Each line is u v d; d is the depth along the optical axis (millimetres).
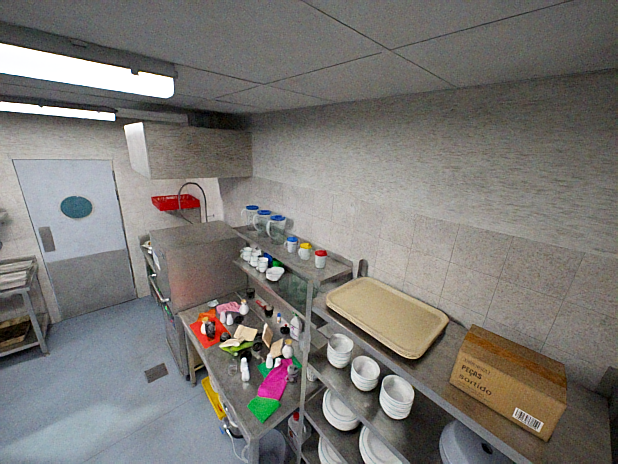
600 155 718
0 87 1463
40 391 2342
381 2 429
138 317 3382
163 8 487
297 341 1963
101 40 666
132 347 2891
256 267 1978
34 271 2747
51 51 642
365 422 1033
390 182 1233
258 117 2017
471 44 570
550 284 848
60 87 1362
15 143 2588
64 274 3137
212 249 2283
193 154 1861
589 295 783
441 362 883
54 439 1980
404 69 765
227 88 1163
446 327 1037
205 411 2246
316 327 1438
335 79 915
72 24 579
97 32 617
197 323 2095
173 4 471
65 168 2885
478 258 998
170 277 2097
